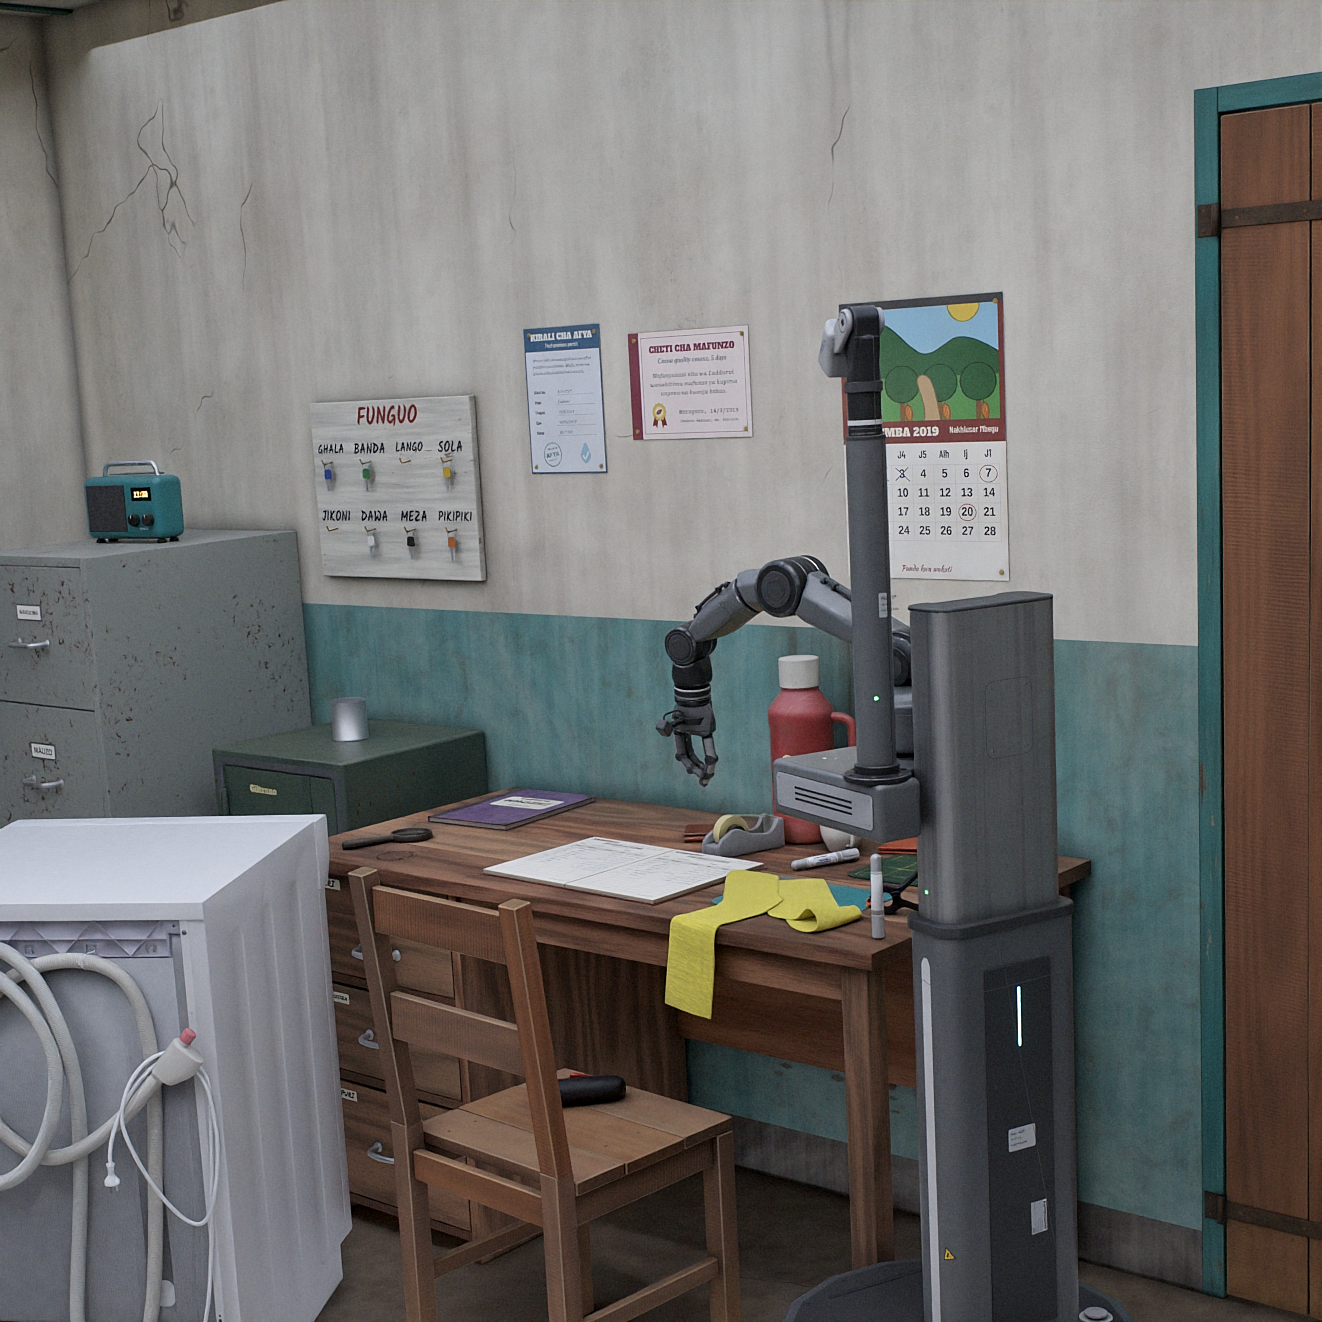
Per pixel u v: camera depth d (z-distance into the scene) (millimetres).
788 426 3934
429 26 4386
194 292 5058
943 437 3708
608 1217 4128
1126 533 3501
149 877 3449
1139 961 3620
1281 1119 3488
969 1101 2803
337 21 4569
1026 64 3482
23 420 5335
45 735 4738
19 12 5193
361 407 4693
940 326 3674
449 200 4431
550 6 4154
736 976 3404
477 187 4370
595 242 4178
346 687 4922
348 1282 3904
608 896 3592
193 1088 3328
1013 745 2778
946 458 3711
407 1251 3428
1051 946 2834
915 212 3672
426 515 4609
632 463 4209
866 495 2688
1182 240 3350
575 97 4150
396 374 4629
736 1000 4207
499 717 4590
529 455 4397
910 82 3635
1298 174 3205
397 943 3951
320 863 3837
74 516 5469
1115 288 3441
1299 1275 3513
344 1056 4117
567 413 4303
